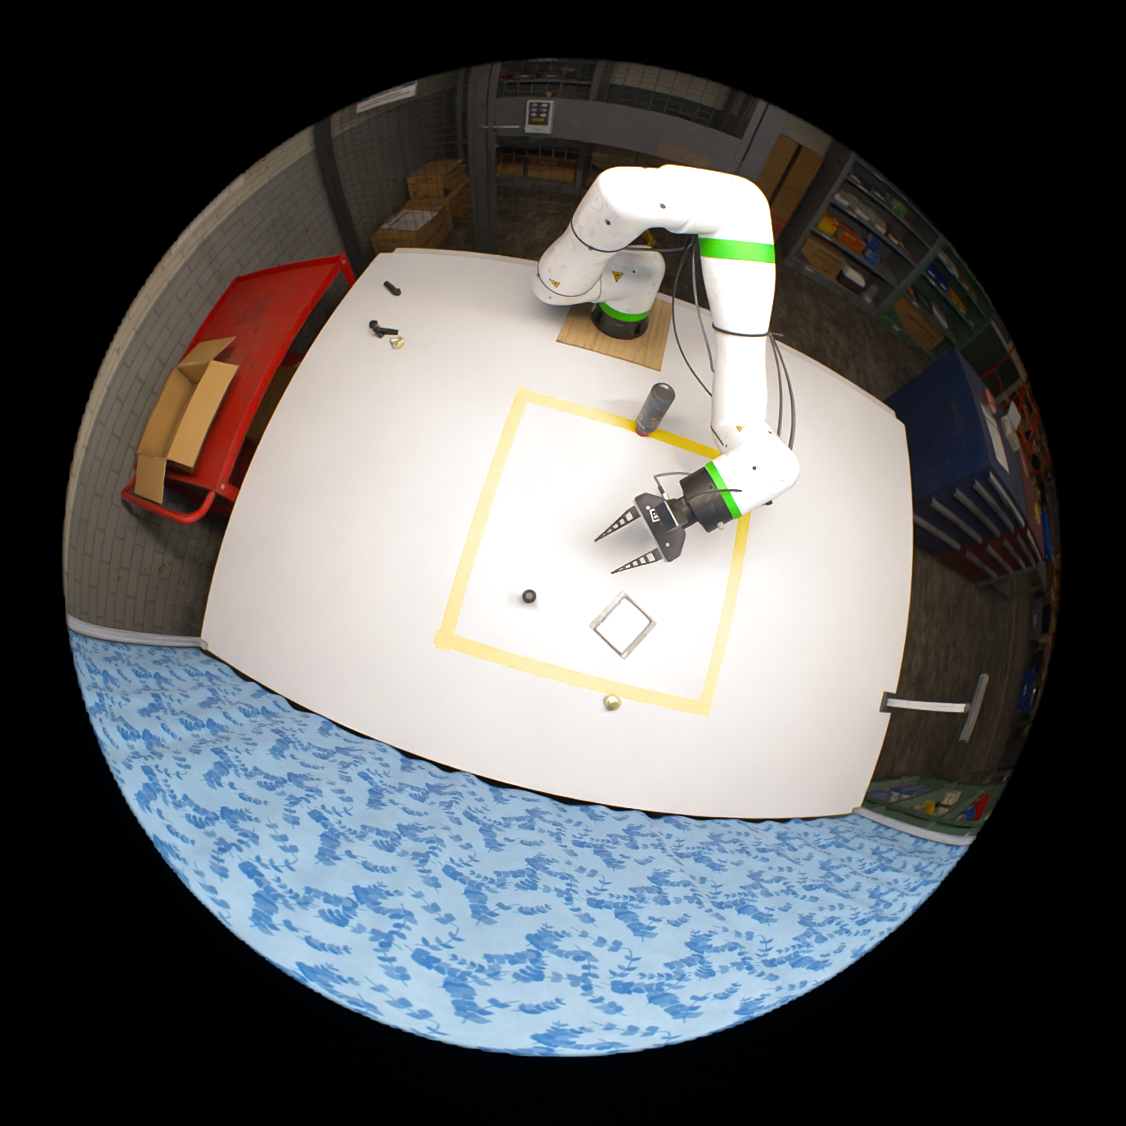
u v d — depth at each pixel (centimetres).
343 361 91.2
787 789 80.9
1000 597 184.9
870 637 89.4
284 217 96.2
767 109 34.8
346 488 85.6
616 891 43.9
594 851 56.8
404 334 93.7
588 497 89.3
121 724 22.0
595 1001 18.7
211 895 10.5
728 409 64.5
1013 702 177.1
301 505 84.0
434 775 72.4
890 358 212.2
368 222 161.6
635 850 59.2
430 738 77.9
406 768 70.5
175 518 68.5
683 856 59.4
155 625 104.7
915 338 210.6
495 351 94.3
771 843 64.5
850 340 208.3
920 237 97.6
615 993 20.5
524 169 196.7
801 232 181.0
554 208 206.6
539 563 86.1
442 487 87.3
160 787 20.3
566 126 81.5
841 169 92.1
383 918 25.6
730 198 36.5
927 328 189.6
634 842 62.7
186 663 61.0
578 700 81.8
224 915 8.7
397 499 86.0
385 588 82.6
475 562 85.1
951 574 184.5
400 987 14.8
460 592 83.7
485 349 94.2
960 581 184.8
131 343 46.6
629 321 90.6
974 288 94.2
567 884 44.2
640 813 76.6
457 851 46.1
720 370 61.8
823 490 95.3
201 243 53.8
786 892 42.2
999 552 132.7
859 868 45.2
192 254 53.2
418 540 84.9
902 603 92.2
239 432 80.8
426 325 94.6
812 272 210.2
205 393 71.8
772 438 58.1
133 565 87.7
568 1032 12.2
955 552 164.9
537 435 91.0
